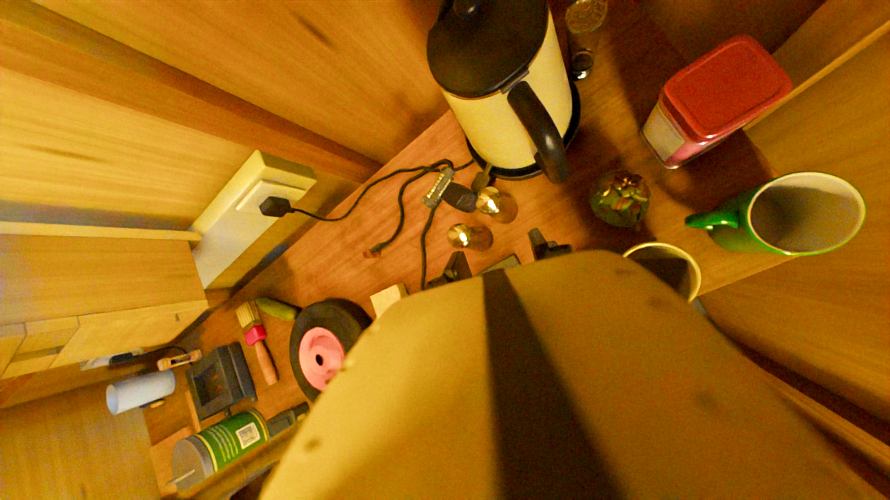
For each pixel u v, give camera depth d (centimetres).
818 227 28.3
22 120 28.3
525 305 7.3
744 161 34.5
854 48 22.4
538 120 24.9
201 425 87.6
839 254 39.0
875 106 26.3
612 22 40.1
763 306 65.6
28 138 29.8
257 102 37.8
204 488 10.9
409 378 6.0
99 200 39.8
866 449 60.1
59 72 23.7
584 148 41.8
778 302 59.1
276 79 36.3
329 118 45.6
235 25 29.5
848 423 52.8
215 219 49.0
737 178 34.8
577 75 40.3
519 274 9.9
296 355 62.6
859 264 37.0
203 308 44.3
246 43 31.3
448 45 26.6
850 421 52.3
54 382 85.4
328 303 58.1
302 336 61.7
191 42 29.0
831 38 23.0
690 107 27.6
